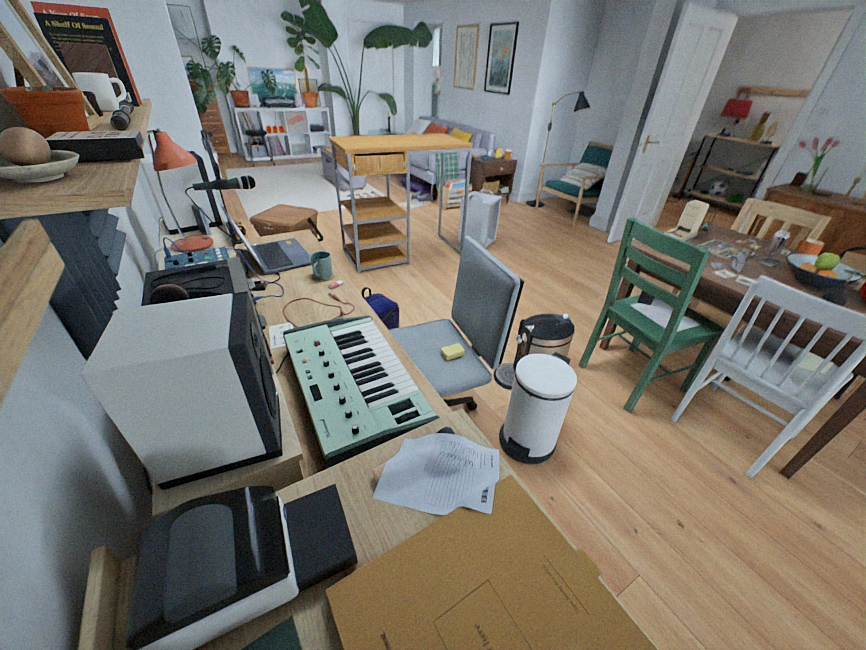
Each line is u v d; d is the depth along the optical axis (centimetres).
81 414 64.5
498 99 481.5
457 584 50.8
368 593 49.4
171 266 119.7
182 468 62.3
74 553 51.5
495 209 368.6
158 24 164.0
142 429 55.4
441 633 46.3
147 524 77.1
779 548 145.6
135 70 167.5
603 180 437.3
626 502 158.1
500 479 66.7
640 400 208.0
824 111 294.1
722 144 512.8
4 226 57.2
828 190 304.4
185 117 184.6
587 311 282.1
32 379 54.0
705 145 530.2
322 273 152.2
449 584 50.7
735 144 500.4
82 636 42.6
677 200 546.3
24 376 52.4
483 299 151.5
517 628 47.1
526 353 203.7
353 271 316.3
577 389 212.7
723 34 328.5
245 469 67.5
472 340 163.9
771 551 144.6
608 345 242.9
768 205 222.1
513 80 451.8
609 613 48.9
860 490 168.3
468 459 68.5
